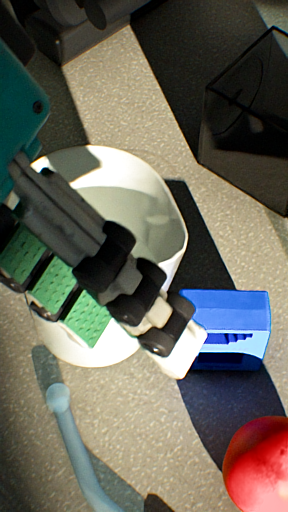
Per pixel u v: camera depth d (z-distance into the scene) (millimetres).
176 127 663
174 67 697
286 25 727
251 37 718
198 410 538
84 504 504
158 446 524
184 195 628
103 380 547
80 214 321
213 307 518
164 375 550
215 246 604
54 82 686
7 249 381
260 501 471
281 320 573
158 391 544
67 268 405
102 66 696
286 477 466
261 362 542
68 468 516
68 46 681
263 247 605
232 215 619
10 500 505
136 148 651
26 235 387
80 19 677
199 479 514
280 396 544
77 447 523
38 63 697
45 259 403
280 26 726
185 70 696
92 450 522
